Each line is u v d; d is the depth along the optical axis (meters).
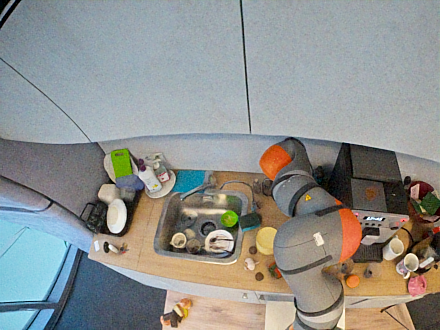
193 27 0.325
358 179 0.865
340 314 0.601
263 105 0.515
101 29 0.327
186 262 1.055
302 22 0.313
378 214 0.803
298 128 0.574
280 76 0.436
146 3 0.292
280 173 0.697
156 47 0.356
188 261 1.058
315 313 0.569
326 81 0.435
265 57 0.393
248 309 1.821
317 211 0.565
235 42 0.360
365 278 1.034
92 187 1.073
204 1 0.287
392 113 0.478
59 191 0.831
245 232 1.126
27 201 0.714
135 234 1.108
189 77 0.437
